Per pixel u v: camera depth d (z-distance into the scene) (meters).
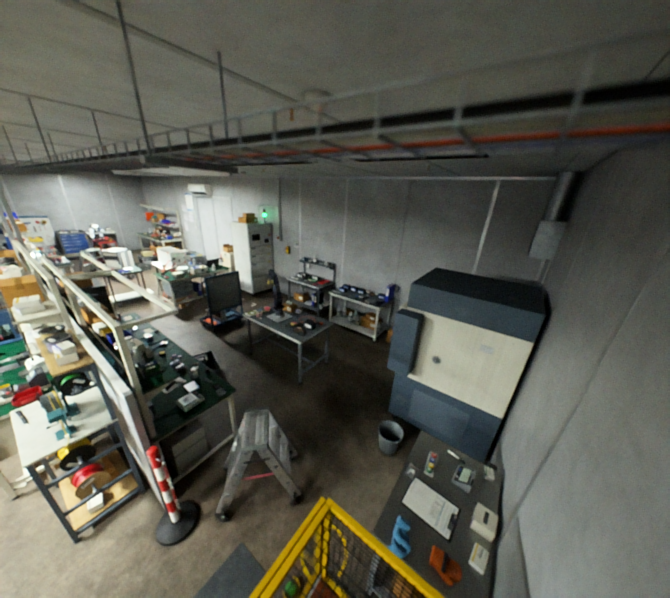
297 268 6.494
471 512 1.599
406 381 2.914
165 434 2.059
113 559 1.892
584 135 0.323
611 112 0.233
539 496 1.108
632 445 0.644
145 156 0.659
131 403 1.735
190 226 9.169
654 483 0.541
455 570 1.325
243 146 0.483
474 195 3.785
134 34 0.673
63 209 8.969
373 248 5.039
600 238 1.448
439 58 0.712
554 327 1.817
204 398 2.380
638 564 0.515
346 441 2.905
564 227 2.753
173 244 9.988
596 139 0.308
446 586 1.285
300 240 6.146
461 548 1.430
